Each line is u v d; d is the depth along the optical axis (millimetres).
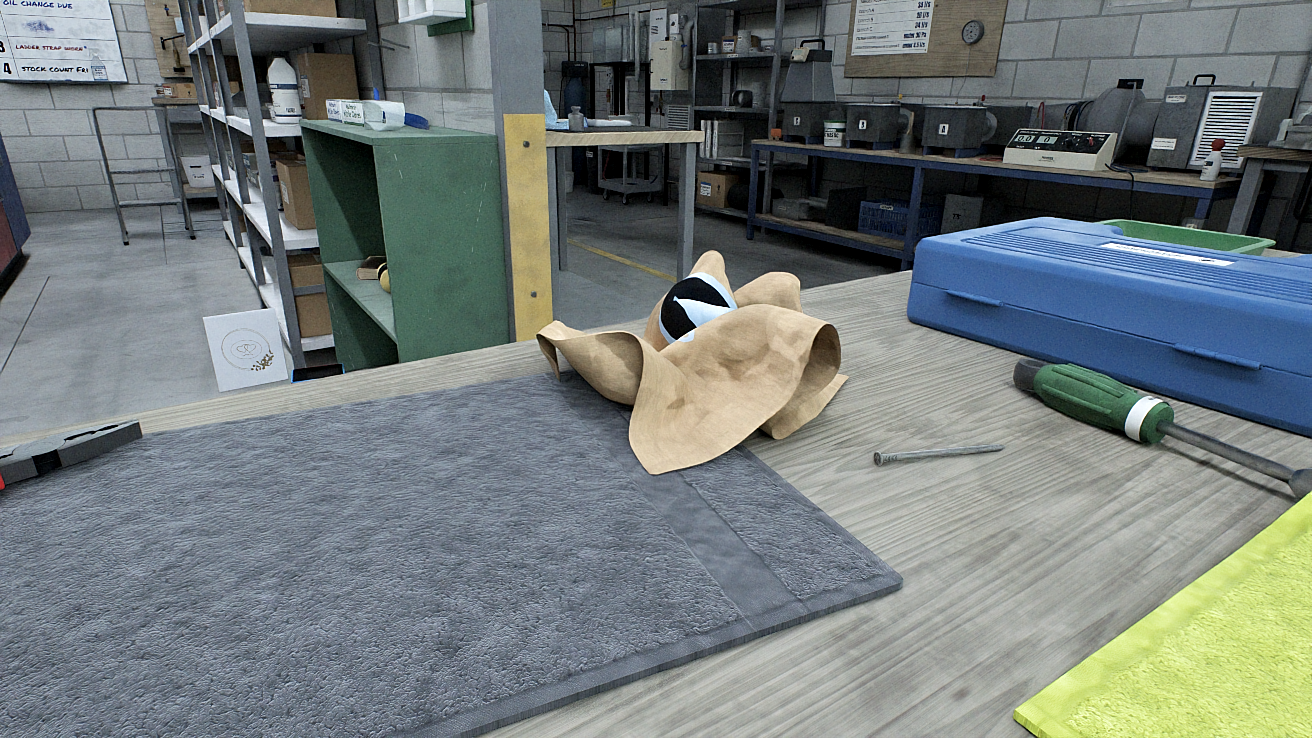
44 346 2886
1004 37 4062
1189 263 577
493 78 1695
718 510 364
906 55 4582
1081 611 303
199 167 5951
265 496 371
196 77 4603
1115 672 265
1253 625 290
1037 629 293
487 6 1647
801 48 4447
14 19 5403
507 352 592
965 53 4252
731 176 5765
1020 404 507
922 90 4555
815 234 4631
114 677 256
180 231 5180
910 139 3985
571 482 387
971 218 4007
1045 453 438
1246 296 481
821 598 301
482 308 1858
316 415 464
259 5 2291
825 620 296
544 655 269
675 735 242
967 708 254
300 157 3159
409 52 2205
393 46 2331
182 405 485
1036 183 4067
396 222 1671
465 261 1793
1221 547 348
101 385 2522
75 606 291
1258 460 396
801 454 432
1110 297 536
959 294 628
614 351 447
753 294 548
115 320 3215
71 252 4488
